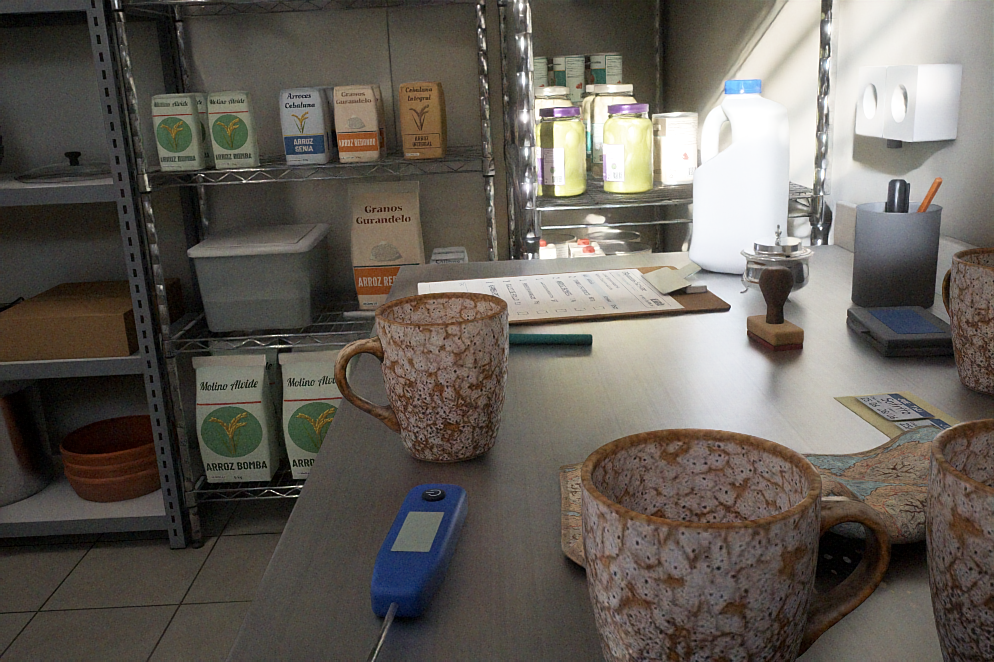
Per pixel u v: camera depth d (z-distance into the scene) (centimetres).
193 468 264.9
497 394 61.3
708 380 75.4
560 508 54.6
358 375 81.0
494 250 220.1
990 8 89.5
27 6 203.6
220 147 215.7
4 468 243.8
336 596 46.4
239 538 243.8
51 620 209.8
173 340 225.0
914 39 105.5
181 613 210.1
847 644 40.6
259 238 233.6
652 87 254.2
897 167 111.6
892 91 101.6
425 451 61.5
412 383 59.3
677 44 234.9
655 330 90.5
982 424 38.4
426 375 58.8
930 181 103.4
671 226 254.4
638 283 108.9
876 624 42.0
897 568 46.4
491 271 121.3
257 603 46.1
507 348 61.7
